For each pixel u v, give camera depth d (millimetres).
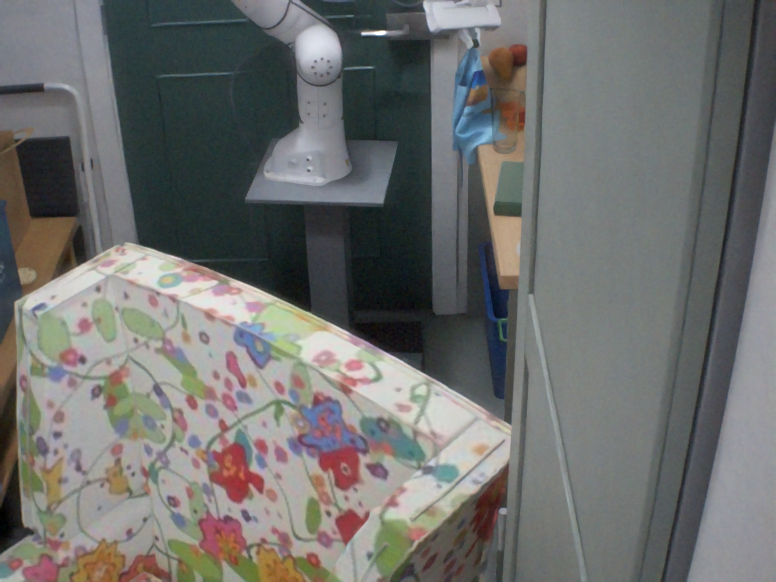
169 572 2120
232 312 1804
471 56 2664
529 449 1193
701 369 544
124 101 3233
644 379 593
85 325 1920
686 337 533
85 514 1986
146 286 1894
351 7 3088
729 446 515
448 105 3240
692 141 481
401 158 3356
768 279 455
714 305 528
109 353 1959
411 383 1662
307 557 1837
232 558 1980
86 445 1950
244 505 1908
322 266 2985
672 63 509
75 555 1965
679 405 556
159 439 2008
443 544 1560
